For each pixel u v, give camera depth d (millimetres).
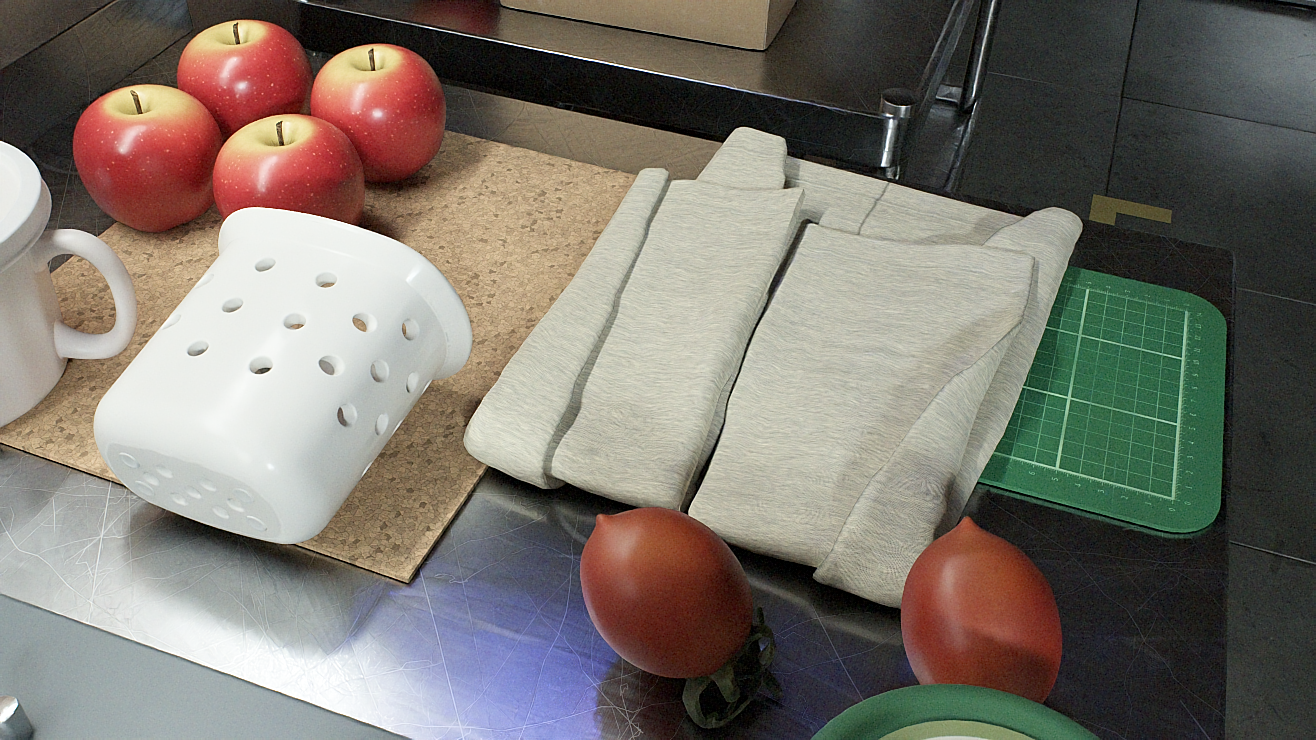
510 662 477
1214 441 573
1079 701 470
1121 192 2321
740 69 896
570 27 938
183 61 700
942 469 523
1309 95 2616
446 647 481
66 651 462
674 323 609
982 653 420
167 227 665
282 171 611
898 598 488
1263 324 2037
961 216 700
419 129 686
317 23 919
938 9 977
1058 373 606
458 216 692
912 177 1429
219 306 510
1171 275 673
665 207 686
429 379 544
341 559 511
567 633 488
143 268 650
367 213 692
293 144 619
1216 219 2262
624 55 907
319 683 468
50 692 448
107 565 507
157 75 808
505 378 559
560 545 521
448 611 494
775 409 570
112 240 668
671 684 472
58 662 458
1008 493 550
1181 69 2688
